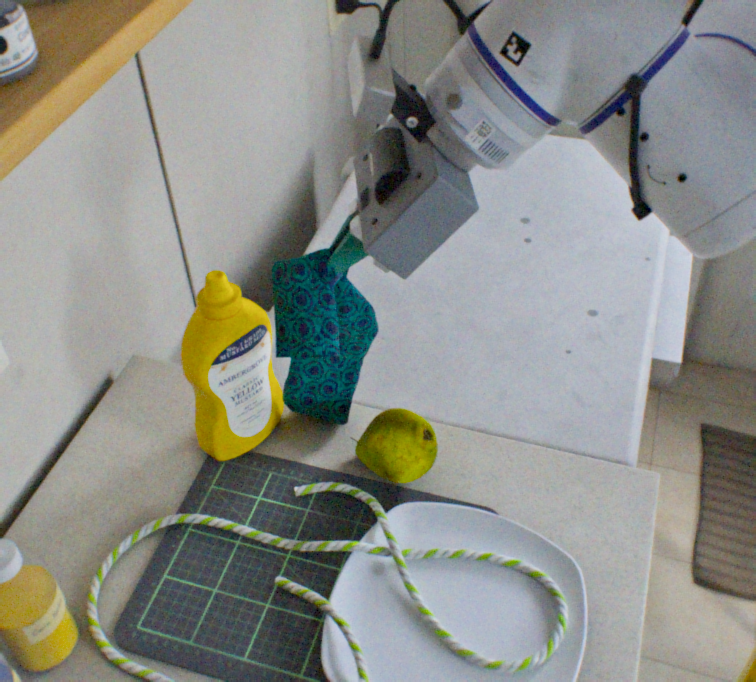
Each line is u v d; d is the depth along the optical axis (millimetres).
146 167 980
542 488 830
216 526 809
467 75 637
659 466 1957
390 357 1035
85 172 873
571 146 1336
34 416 867
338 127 1564
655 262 1134
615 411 959
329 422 902
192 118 1058
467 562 766
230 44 1116
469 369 1015
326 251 758
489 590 746
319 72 1427
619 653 711
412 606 739
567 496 822
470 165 689
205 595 764
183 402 932
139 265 1004
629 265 1132
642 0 587
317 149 1483
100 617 758
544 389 987
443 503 799
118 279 967
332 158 1564
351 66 676
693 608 1712
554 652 702
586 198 1239
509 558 757
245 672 712
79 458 885
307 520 814
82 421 951
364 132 1713
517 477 841
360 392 998
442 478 844
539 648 707
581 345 1033
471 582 752
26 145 472
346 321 799
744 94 621
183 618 749
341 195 1277
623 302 1082
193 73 1041
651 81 599
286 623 741
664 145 611
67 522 830
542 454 859
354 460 865
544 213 1220
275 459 867
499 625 723
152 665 724
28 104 476
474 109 637
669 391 2113
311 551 790
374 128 1771
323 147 1509
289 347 784
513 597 740
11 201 777
